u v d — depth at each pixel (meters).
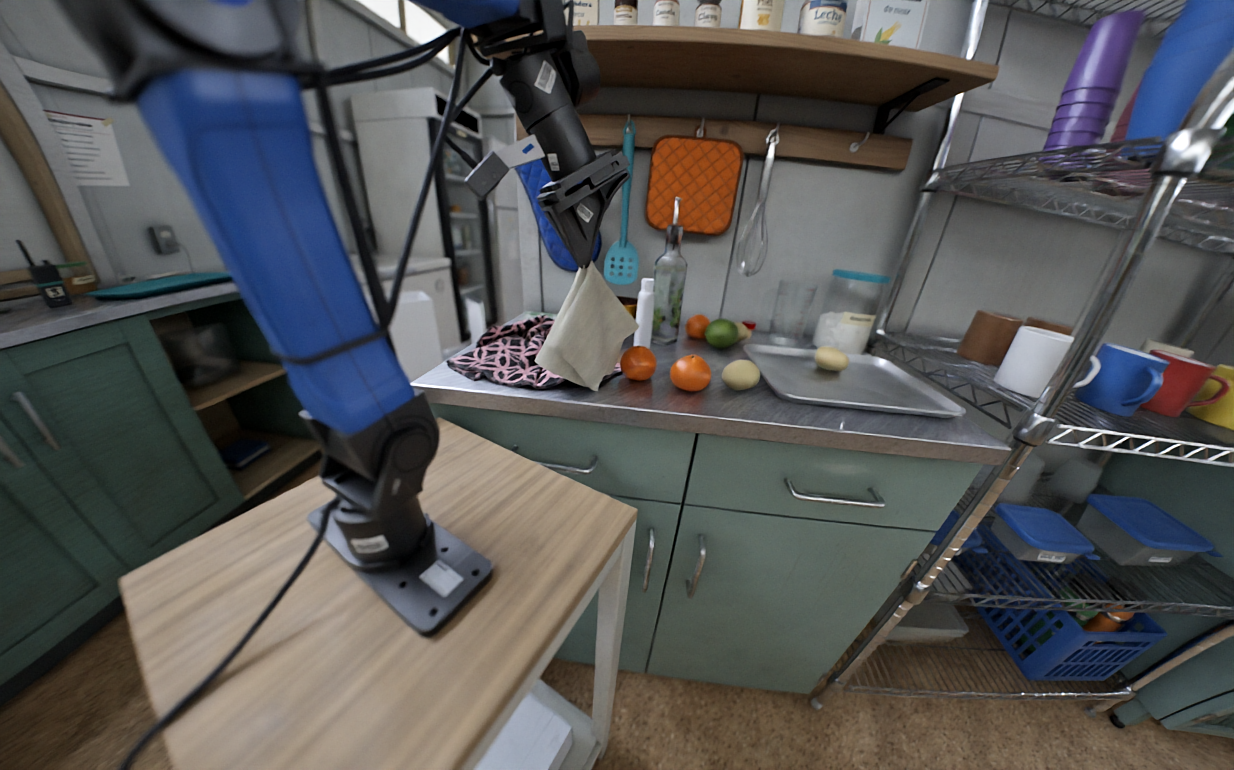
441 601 0.248
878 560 0.537
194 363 1.332
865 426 0.430
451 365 0.526
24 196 0.837
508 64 0.289
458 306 2.480
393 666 0.214
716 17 0.498
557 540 0.317
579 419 0.461
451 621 0.244
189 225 1.314
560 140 0.322
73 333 0.697
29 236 0.864
